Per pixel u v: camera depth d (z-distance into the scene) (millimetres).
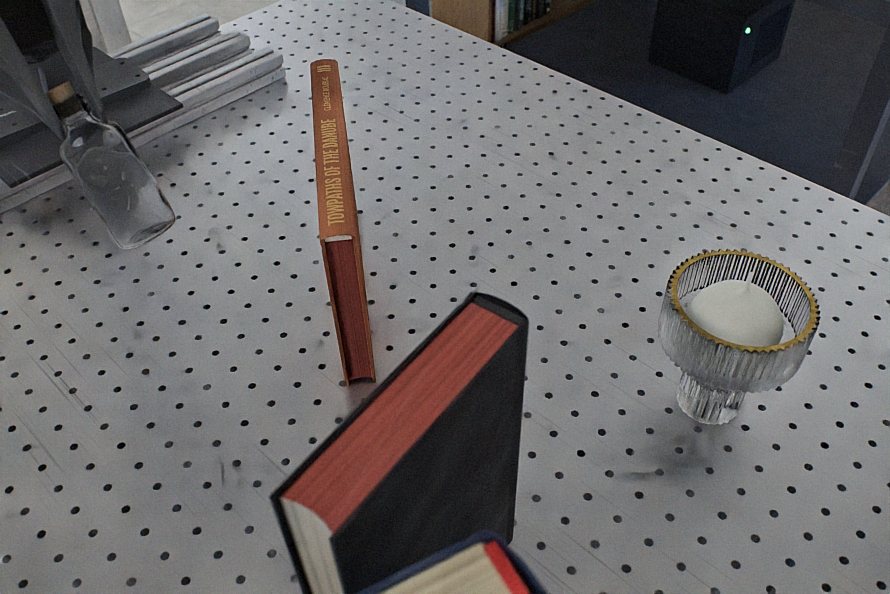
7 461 577
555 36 2444
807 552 515
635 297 684
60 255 737
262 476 564
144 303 690
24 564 519
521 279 703
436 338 372
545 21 2839
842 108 2131
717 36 2112
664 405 602
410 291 695
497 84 939
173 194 800
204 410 607
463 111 905
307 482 318
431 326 665
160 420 601
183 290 701
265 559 519
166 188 807
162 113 843
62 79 814
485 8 2580
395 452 328
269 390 620
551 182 802
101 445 585
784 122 2087
